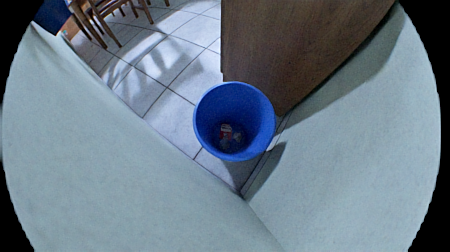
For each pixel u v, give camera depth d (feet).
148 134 1.305
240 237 0.417
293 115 1.831
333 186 0.467
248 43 1.366
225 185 1.736
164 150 1.167
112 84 2.527
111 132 0.513
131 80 2.536
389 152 0.218
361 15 0.304
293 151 1.172
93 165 0.228
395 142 0.196
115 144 0.447
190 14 3.152
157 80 2.520
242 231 0.489
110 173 0.268
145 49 2.770
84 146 0.246
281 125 2.198
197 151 2.202
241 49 1.519
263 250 0.377
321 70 1.043
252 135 1.898
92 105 0.554
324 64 0.961
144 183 0.373
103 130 0.448
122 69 2.628
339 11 0.434
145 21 3.158
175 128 2.286
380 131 0.300
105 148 0.349
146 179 0.409
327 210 0.410
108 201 0.182
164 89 2.469
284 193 0.866
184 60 2.643
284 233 0.559
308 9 0.612
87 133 0.308
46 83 0.173
